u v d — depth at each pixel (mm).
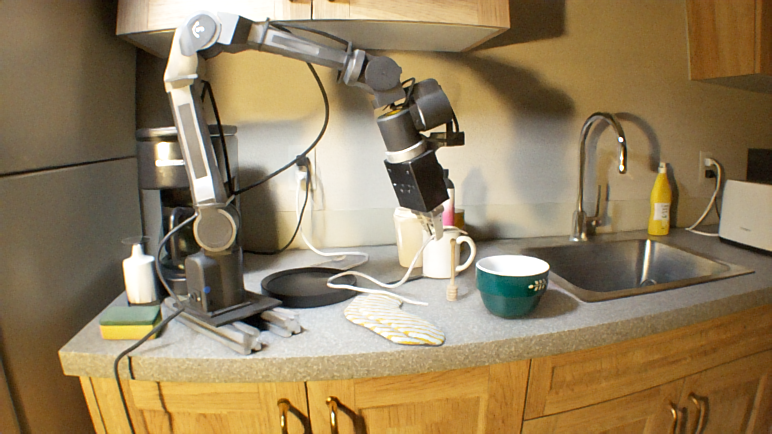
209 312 633
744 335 810
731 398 834
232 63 1096
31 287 558
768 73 1021
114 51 877
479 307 768
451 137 722
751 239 1018
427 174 699
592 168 1302
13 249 519
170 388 612
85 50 734
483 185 1254
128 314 624
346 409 661
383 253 1146
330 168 1180
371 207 1214
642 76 1285
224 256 647
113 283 885
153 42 868
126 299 775
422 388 675
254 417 648
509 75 1216
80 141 745
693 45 1263
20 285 530
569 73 1243
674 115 1327
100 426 602
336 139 1171
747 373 827
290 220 1179
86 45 736
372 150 1190
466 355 633
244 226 1162
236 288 666
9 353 488
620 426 778
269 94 1125
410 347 622
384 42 1054
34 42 559
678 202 1375
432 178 705
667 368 765
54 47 618
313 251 1169
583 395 733
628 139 1309
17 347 505
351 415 664
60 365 613
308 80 1135
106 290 845
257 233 1170
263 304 685
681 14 1277
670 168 1355
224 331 608
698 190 1392
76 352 541
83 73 737
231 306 661
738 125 1388
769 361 837
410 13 847
